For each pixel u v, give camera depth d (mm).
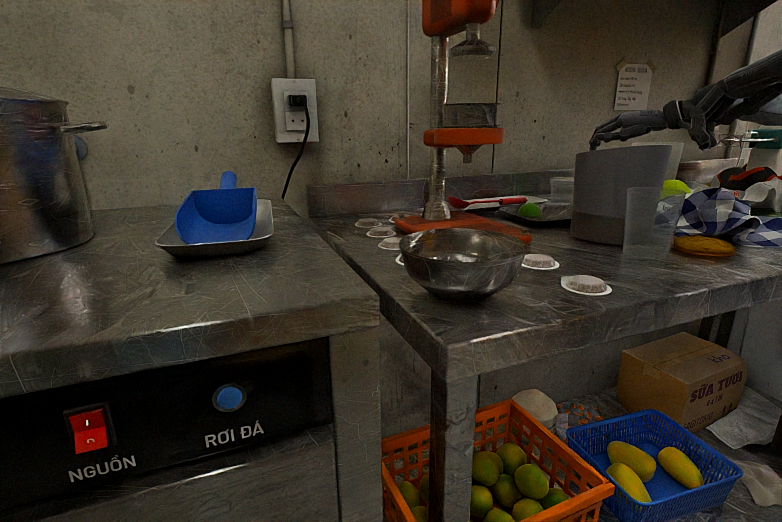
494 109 661
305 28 846
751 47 1294
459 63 983
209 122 831
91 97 753
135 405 301
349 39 882
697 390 1161
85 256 459
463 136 648
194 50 789
